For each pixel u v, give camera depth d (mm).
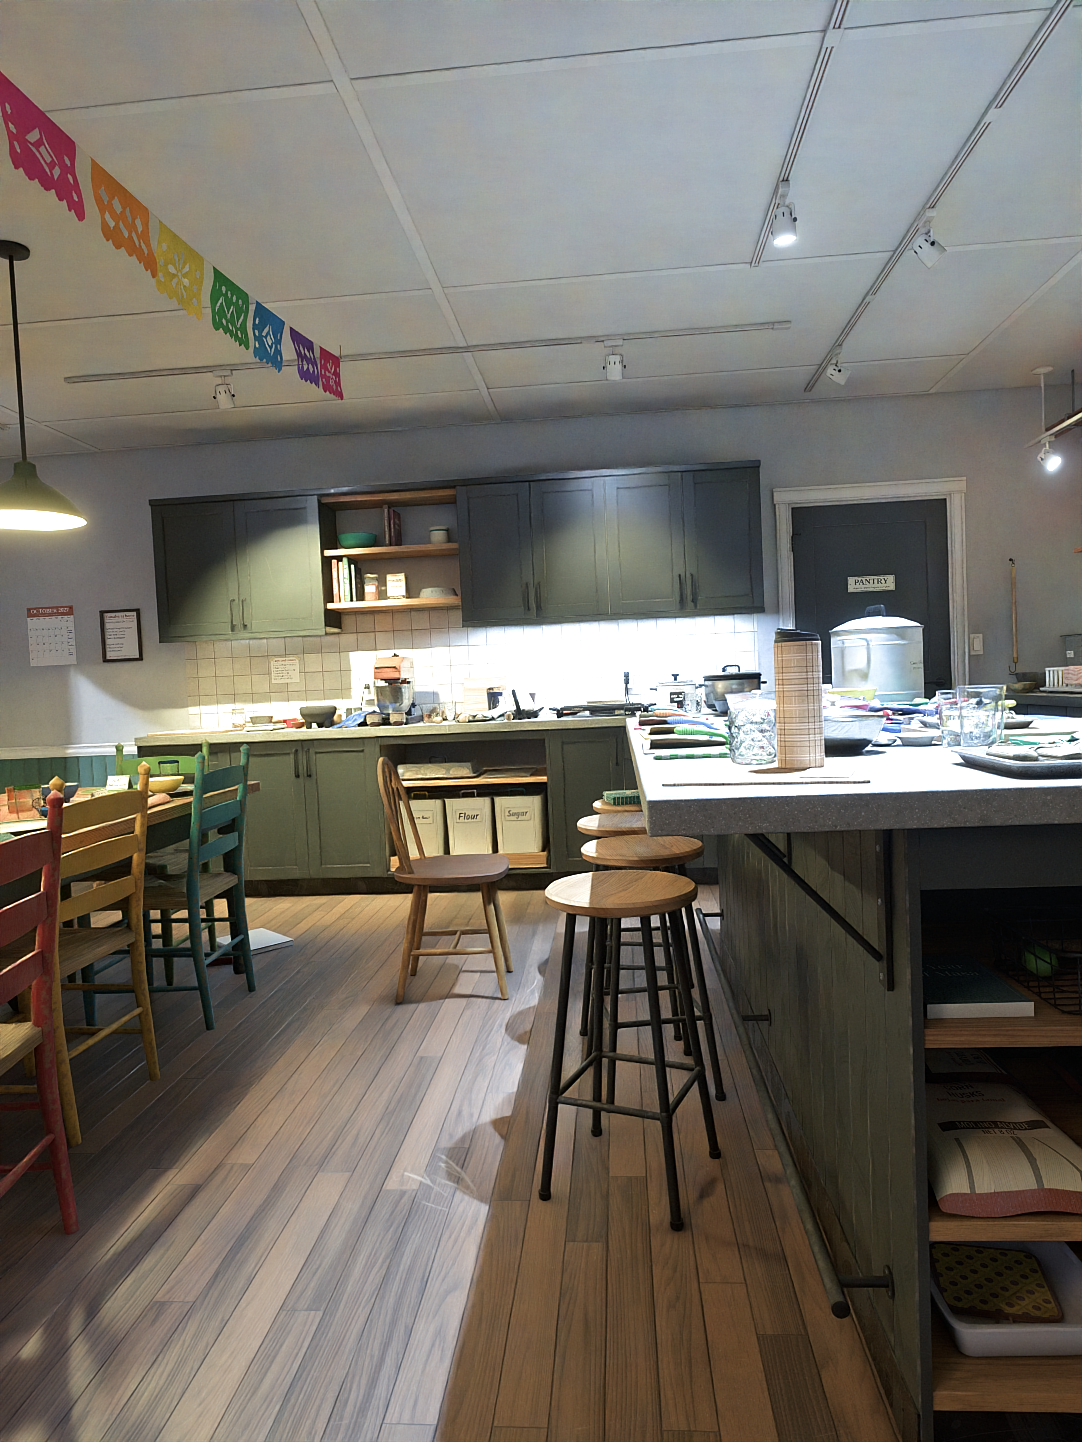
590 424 5284
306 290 3456
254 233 3010
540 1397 1395
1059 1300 1369
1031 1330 1244
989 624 5155
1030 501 5105
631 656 5319
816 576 5228
